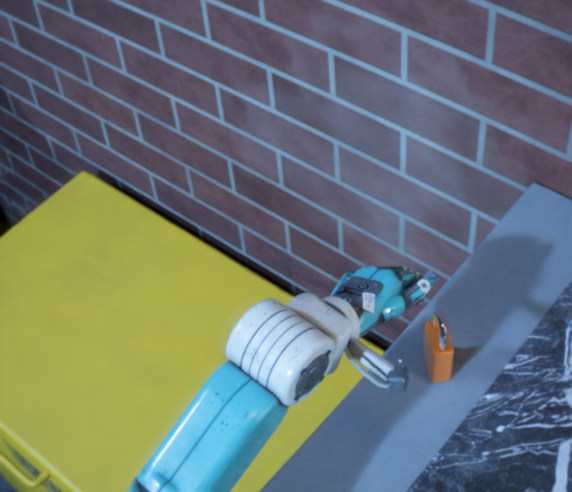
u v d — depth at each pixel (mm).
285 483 811
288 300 1515
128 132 1617
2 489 1933
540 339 887
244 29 1209
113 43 1455
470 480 797
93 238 1636
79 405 1412
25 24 1616
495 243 971
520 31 908
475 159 1077
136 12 1352
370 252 1354
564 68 900
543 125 970
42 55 1649
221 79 1320
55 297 1555
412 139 1130
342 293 737
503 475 797
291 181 1372
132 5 1347
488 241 974
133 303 1534
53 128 1823
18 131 1958
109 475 1329
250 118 1336
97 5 1412
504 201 1090
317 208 1373
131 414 1395
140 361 1458
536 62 920
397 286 749
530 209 998
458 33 967
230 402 649
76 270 1591
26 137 1949
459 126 1060
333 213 1353
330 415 853
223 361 1446
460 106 1037
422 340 899
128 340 1486
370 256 1361
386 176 1213
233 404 648
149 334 1491
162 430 1373
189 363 1449
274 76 1233
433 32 990
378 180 1230
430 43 1004
